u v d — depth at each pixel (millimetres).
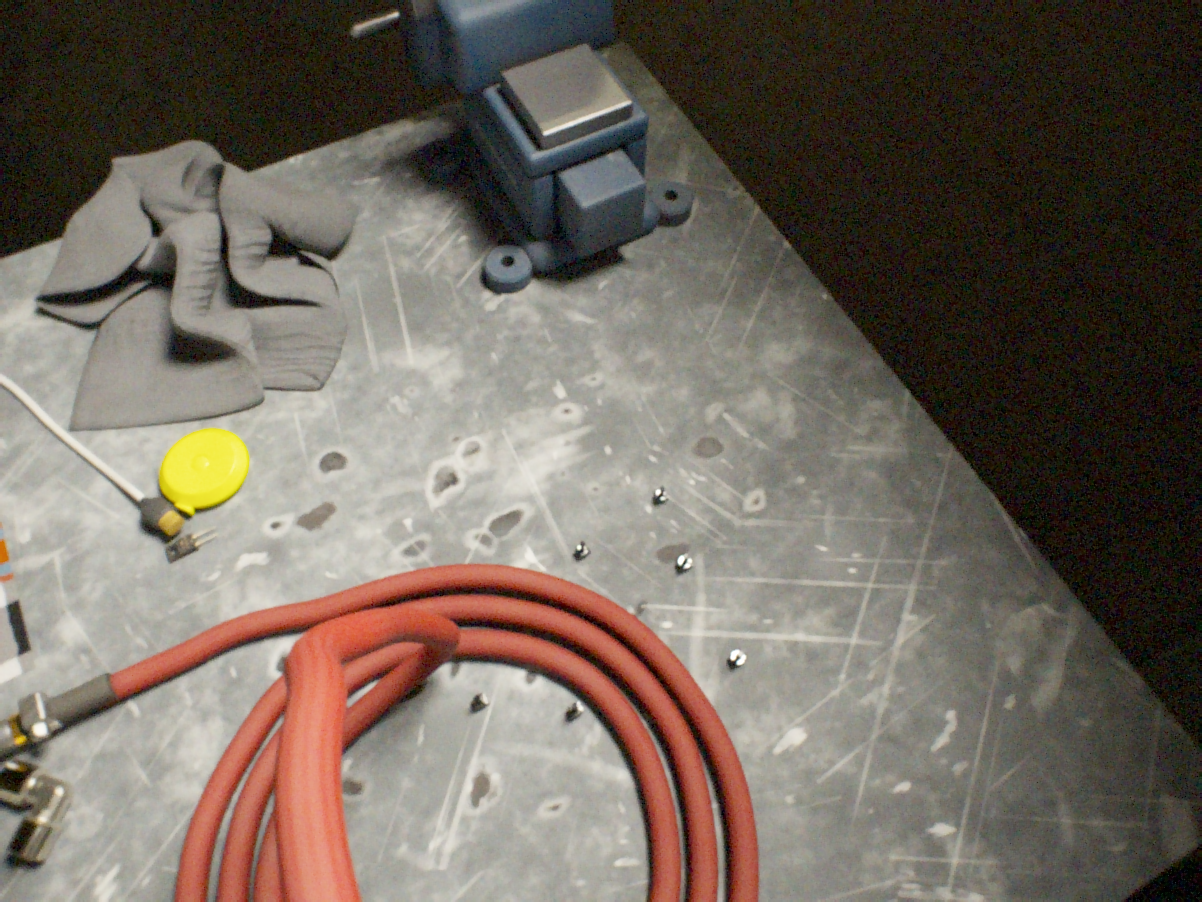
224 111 1893
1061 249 1740
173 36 2006
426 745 425
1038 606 463
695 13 2069
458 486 491
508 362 531
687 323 547
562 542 476
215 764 420
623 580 466
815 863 403
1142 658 1352
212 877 397
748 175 1824
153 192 546
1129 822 413
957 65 1995
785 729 431
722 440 507
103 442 502
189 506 475
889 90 1952
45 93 1912
